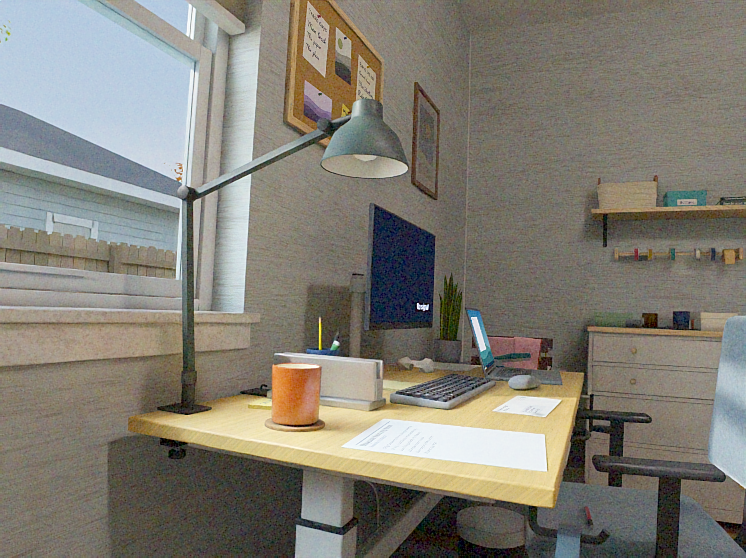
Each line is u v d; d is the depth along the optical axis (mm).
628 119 2895
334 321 1635
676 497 941
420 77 2374
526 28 3164
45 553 765
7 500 713
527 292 3061
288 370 823
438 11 2629
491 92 3228
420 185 2342
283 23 1343
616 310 2858
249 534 1241
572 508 1218
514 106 3164
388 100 2020
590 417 1473
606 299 2883
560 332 2971
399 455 701
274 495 1339
